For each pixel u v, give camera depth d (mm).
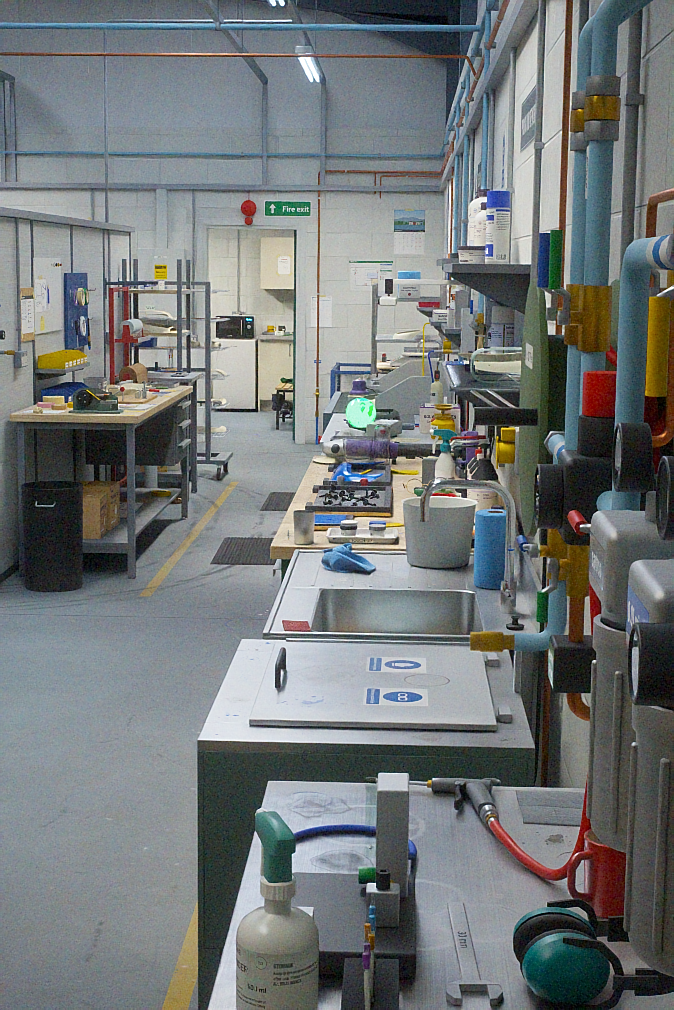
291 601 3855
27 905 4213
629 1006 1737
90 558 9189
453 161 10586
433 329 15032
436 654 3253
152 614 7737
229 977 1797
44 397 9009
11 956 3902
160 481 11460
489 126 6812
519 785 2685
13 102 14833
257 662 3226
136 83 14920
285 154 14795
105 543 8586
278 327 18713
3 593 8188
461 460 6124
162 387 10275
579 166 1634
